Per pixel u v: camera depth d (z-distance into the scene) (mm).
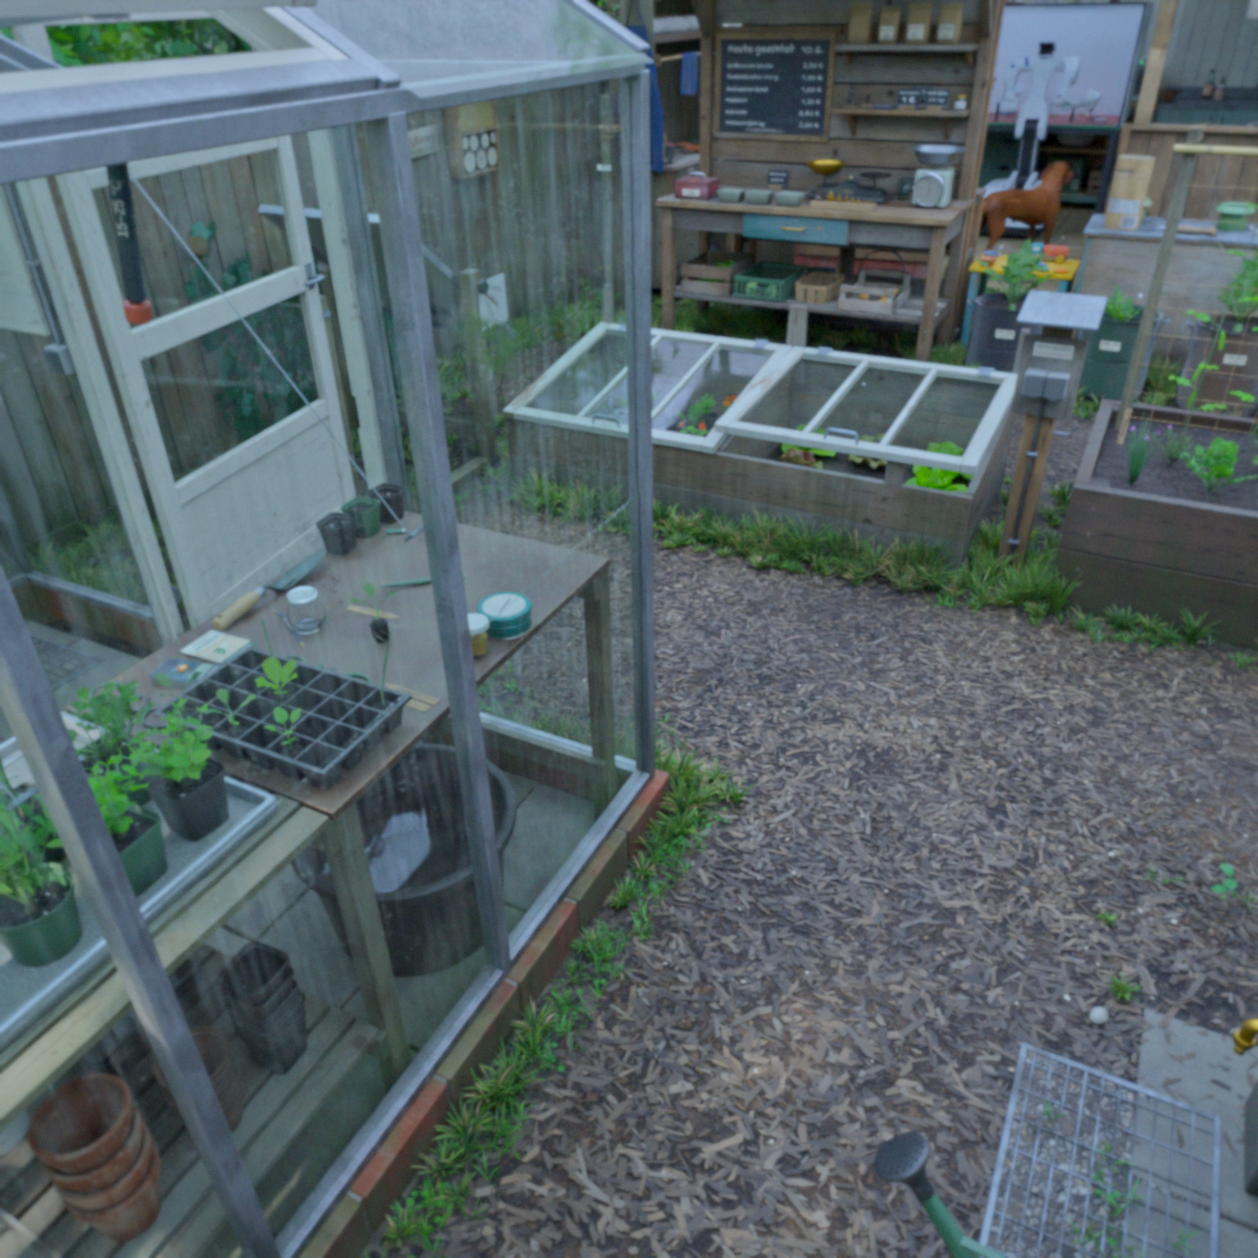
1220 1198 1798
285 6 1115
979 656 3247
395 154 1246
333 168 2098
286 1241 1628
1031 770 2780
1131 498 3191
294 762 1542
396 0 5069
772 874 2474
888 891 2425
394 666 1853
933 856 2516
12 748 1645
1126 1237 1746
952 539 3557
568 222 6490
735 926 2344
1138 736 2889
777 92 5560
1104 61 8506
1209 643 3277
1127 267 5150
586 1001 2175
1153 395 5057
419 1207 1799
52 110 878
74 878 1413
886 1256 1729
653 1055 2063
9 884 1239
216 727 1623
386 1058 1879
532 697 3114
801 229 5281
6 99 861
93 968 1280
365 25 5174
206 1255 1755
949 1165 1861
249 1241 1514
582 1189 1840
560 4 1734
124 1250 1497
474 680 1701
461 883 2078
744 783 2761
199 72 1032
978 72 5056
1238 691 3062
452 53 5150
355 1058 1761
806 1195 1822
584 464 4137
